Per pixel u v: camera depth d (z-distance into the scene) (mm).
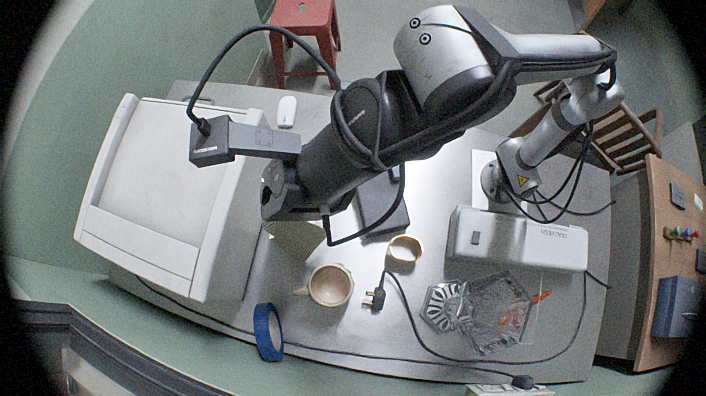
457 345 633
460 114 179
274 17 1204
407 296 662
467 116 177
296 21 1196
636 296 706
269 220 390
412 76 197
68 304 365
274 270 672
